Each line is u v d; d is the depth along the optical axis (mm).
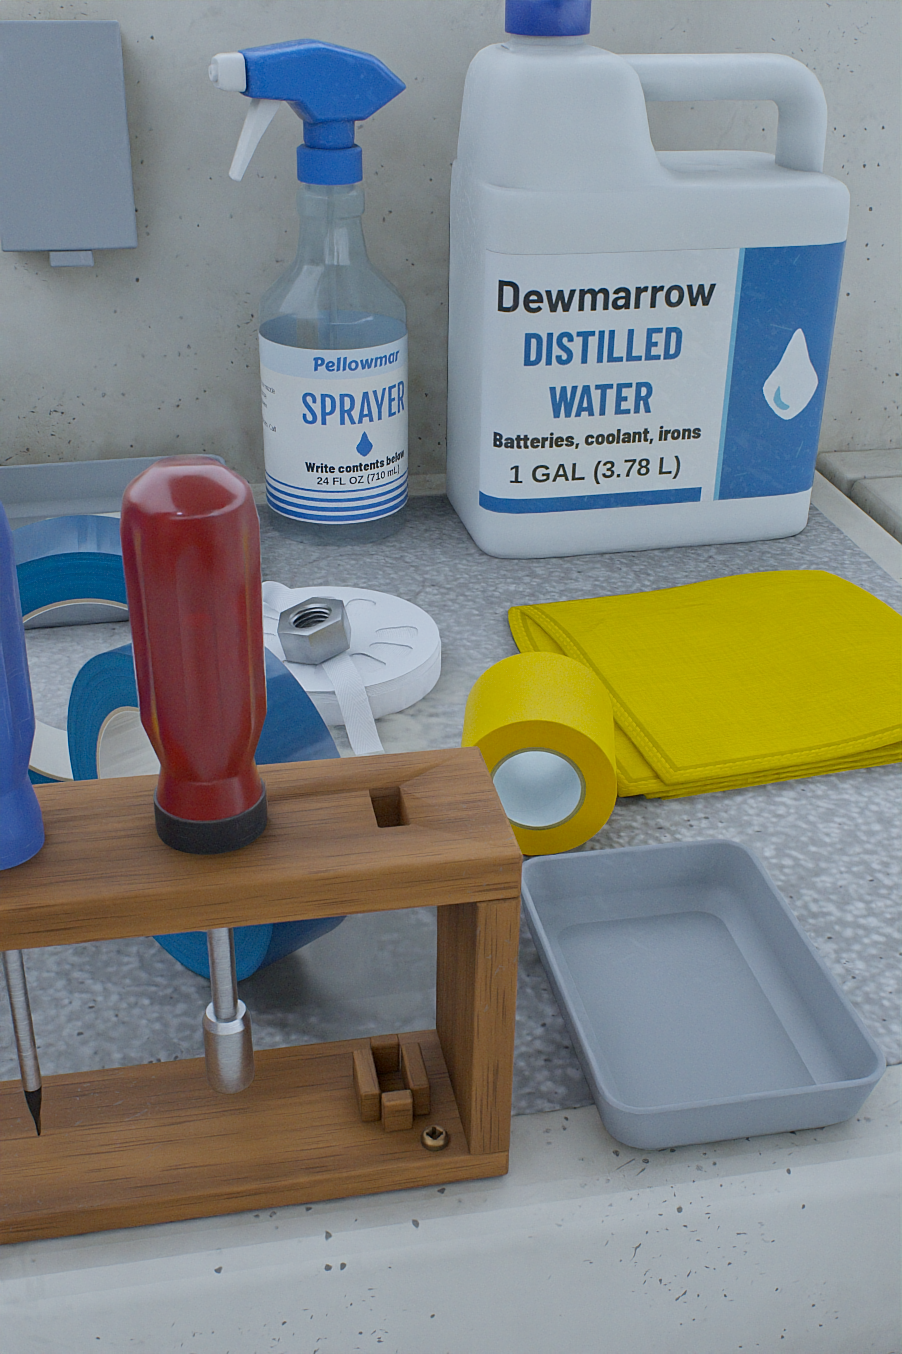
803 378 819
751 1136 453
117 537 558
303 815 399
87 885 370
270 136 871
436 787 412
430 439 947
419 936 537
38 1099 424
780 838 596
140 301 887
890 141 942
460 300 824
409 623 722
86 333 886
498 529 824
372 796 413
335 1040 489
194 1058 467
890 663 699
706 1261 452
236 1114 446
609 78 735
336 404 805
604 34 889
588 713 570
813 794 625
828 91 925
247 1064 430
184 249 882
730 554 845
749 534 857
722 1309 464
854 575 823
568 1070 479
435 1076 461
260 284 897
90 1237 419
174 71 850
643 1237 441
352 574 813
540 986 515
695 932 541
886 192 952
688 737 648
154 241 877
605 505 827
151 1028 493
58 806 401
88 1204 415
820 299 800
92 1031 491
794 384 819
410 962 524
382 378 810
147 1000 505
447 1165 433
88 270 875
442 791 411
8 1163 428
